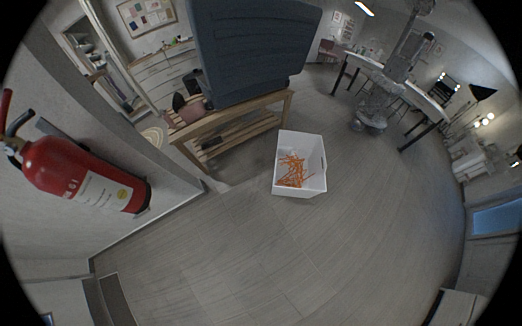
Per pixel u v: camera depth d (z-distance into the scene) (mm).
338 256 610
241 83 447
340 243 656
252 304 476
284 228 746
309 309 429
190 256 637
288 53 401
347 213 761
